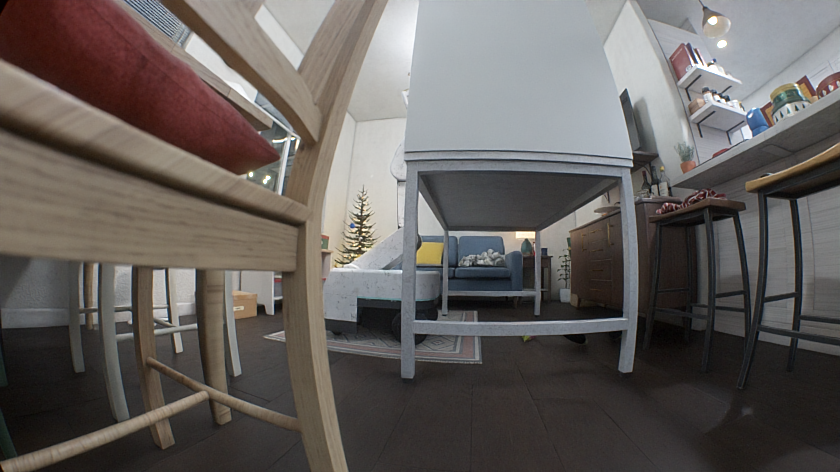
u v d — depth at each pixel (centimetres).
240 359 81.1
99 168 6.1
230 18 10.5
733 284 97.4
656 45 136.5
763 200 45.1
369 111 366.7
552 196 128.3
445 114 90.1
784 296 41.8
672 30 136.7
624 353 77.0
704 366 63.0
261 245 20.2
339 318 128.3
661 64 134.5
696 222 95.6
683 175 112.7
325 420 24.1
